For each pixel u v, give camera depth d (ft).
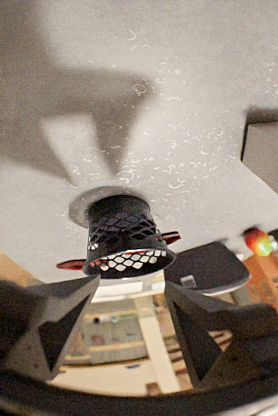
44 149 0.417
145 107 0.390
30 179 0.482
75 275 1.286
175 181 0.646
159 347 6.463
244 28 0.189
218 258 1.160
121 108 0.379
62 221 0.690
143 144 0.486
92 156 0.480
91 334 6.782
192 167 0.604
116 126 0.420
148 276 1.721
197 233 1.076
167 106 0.397
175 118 0.432
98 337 6.535
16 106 0.291
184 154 0.548
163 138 0.482
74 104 0.339
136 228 0.813
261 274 10.377
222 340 13.111
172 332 16.220
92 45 0.222
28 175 0.468
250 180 0.742
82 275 1.312
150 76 0.319
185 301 0.243
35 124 0.349
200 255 1.216
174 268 1.196
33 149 0.405
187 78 0.334
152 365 5.718
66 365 4.926
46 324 0.187
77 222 0.719
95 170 0.525
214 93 0.378
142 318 7.691
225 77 0.335
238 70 0.314
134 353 6.256
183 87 0.355
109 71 0.290
